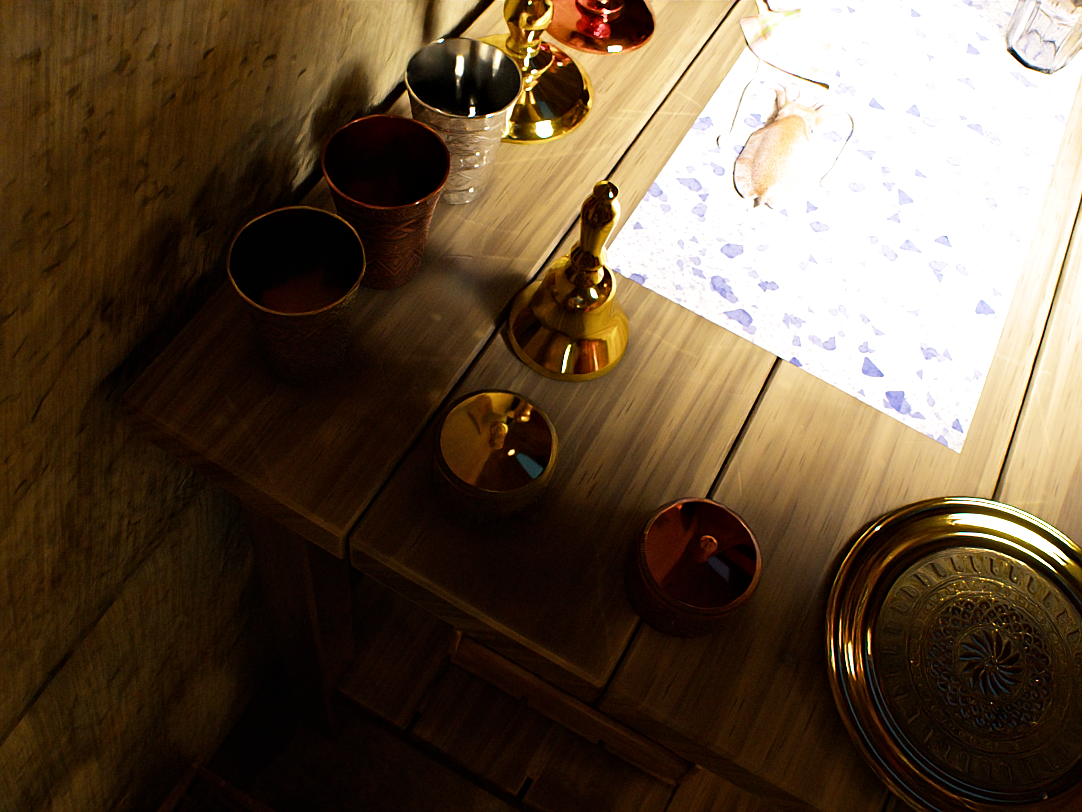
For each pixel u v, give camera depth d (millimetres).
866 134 833
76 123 507
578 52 841
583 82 807
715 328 713
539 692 1133
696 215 764
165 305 678
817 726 579
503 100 705
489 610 593
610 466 650
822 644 605
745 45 873
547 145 783
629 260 734
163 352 653
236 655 1201
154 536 841
